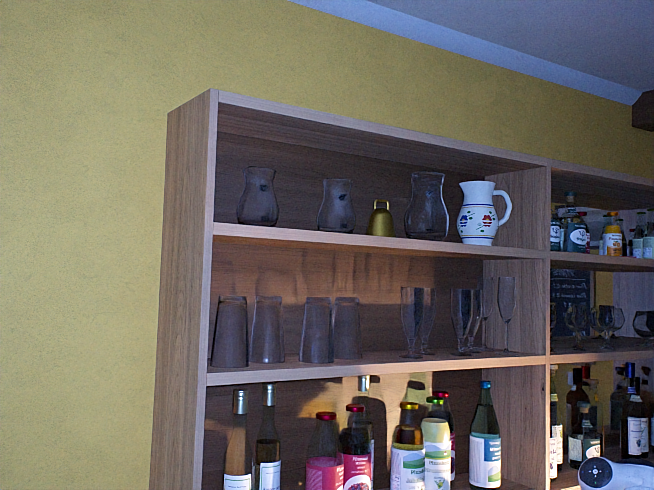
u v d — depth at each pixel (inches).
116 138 56.36
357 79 71.27
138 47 57.75
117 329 55.82
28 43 52.77
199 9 61.14
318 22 68.64
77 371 53.91
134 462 56.27
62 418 53.16
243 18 63.69
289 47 66.52
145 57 58.07
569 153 91.77
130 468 56.06
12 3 52.25
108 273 55.57
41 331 52.50
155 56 58.59
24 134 52.33
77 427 53.78
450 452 67.93
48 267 52.95
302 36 67.46
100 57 55.88
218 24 62.17
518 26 75.86
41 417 52.30
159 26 58.90
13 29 52.21
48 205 53.12
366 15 71.14
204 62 61.21
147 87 58.06
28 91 52.62
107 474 54.99
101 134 55.67
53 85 53.69
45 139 53.18
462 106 80.24
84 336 54.31
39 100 53.05
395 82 74.32
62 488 53.01
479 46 80.37
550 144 89.50
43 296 52.66
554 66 87.94
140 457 56.57
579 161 92.98
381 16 71.96
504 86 84.66
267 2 65.27
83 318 54.31
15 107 52.05
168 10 59.44
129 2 57.47
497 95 83.85
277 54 65.70
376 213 65.68
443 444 67.01
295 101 66.69
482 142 82.01
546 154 88.95
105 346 55.22
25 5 52.77
